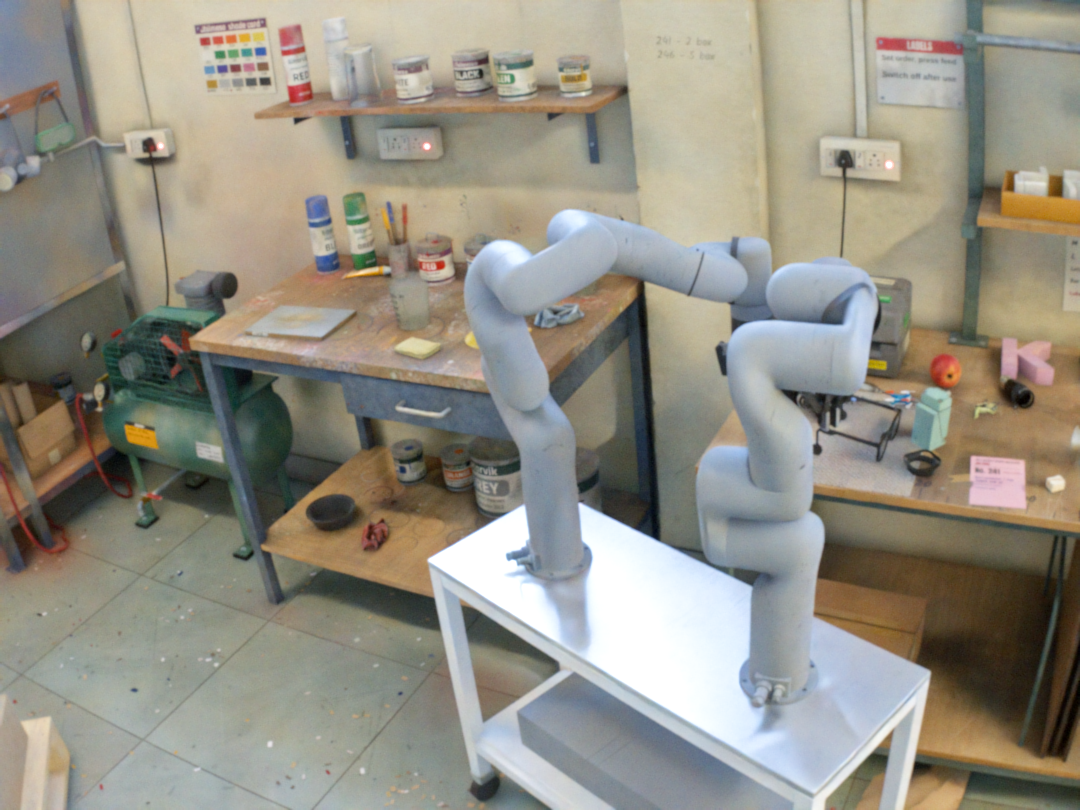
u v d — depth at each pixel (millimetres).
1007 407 1962
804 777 1371
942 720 2059
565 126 2568
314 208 2848
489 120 2663
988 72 2003
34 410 3479
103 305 3808
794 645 1474
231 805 2299
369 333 2517
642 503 2887
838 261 1645
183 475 3773
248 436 3076
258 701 2635
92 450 3442
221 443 3070
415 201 2891
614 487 3003
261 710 2603
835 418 1767
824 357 1236
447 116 2718
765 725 1477
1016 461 1774
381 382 2382
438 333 2467
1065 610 2139
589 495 2733
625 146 2515
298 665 2757
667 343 2614
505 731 2160
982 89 1976
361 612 2944
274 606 3007
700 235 2438
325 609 2973
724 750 1471
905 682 1504
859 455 1887
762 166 2326
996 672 2153
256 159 3105
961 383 2075
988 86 2017
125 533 3449
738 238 1782
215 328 2678
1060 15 1863
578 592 1831
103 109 3344
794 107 2264
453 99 2494
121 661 2823
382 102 2581
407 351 2373
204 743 2500
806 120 2264
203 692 2682
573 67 2325
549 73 2522
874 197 2265
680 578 1828
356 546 2860
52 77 3155
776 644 1475
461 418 2313
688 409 2670
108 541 3412
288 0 2786
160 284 3583
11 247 3123
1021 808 1960
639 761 1906
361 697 2620
